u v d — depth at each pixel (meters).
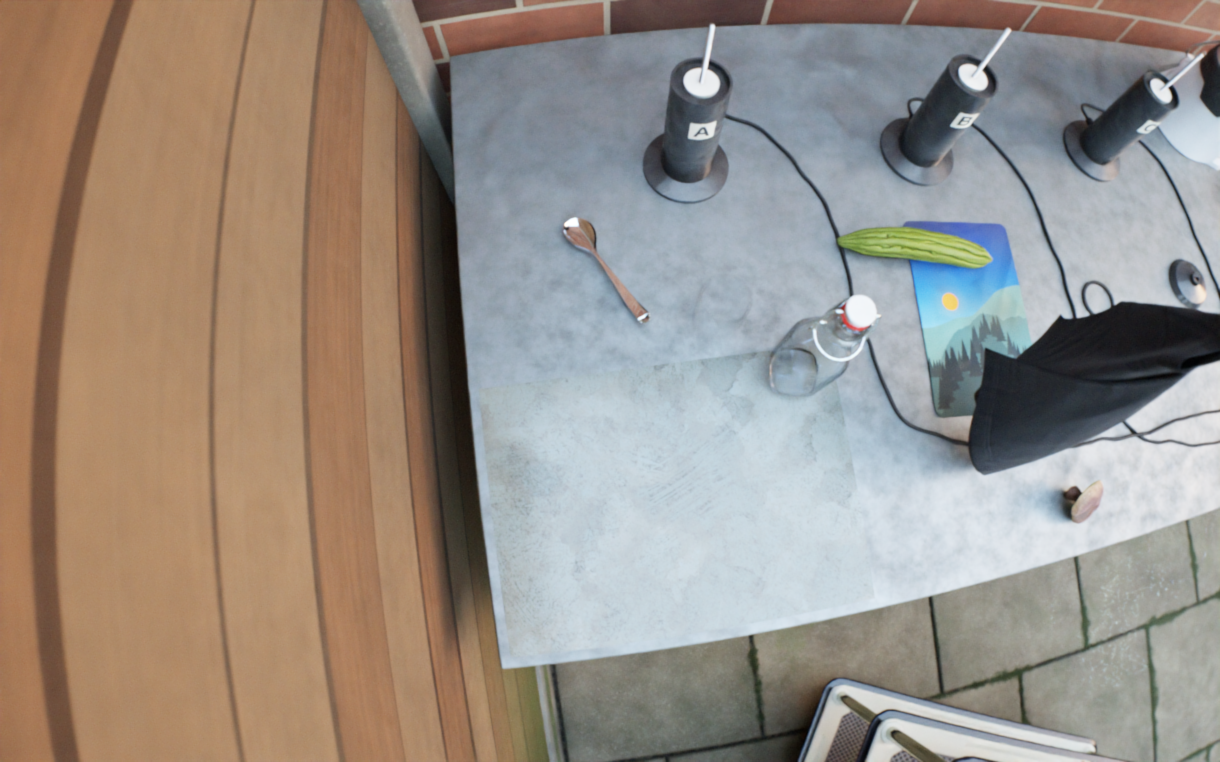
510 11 0.735
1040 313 0.676
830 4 0.776
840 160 0.715
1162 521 0.622
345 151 0.518
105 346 0.210
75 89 0.190
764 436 0.644
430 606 0.603
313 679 0.340
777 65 0.744
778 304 0.675
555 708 1.307
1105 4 0.746
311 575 0.367
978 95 0.561
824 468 0.637
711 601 0.609
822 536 0.622
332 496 0.420
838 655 1.345
